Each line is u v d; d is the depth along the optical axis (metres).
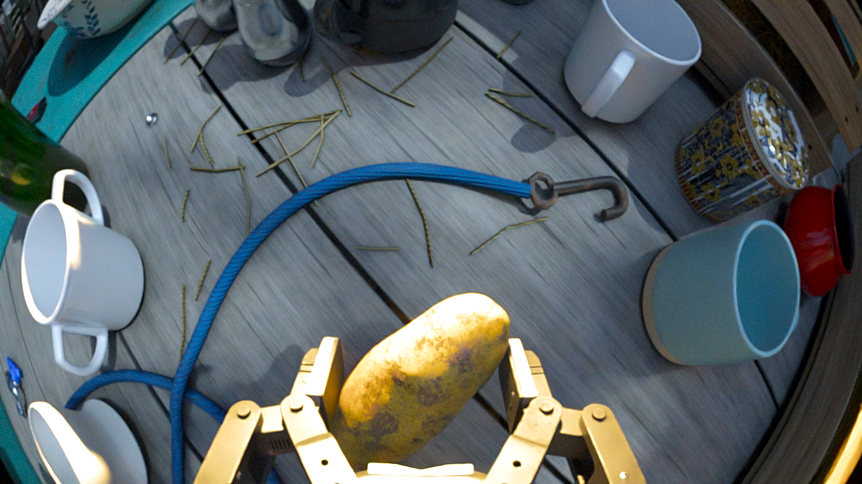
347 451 0.149
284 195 0.263
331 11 0.206
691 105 0.297
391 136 0.275
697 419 0.235
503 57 0.295
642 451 0.230
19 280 0.228
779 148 0.173
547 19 0.308
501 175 0.272
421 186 0.267
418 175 0.261
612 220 0.268
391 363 0.147
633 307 0.254
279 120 0.275
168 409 0.223
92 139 0.269
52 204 0.156
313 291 0.249
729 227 0.194
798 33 0.149
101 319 0.191
